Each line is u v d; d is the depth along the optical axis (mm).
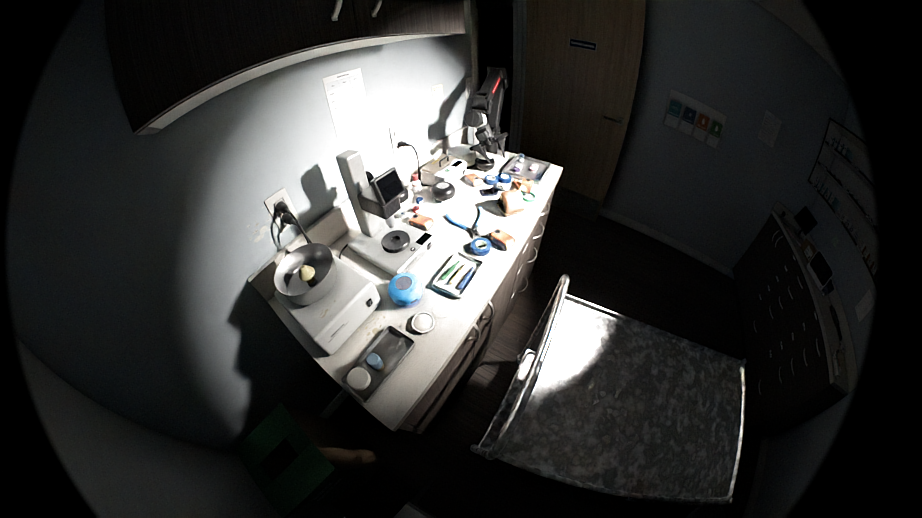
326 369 487
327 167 678
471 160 1056
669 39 821
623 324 643
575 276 1687
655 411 428
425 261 701
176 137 283
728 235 1268
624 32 940
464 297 608
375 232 739
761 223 930
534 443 456
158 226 305
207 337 473
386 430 1072
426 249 714
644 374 515
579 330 657
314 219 710
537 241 1254
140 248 270
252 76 314
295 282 544
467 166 1063
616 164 1765
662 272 1598
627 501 567
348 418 1113
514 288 1140
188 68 129
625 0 762
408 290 567
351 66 578
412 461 950
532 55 1479
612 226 2037
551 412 505
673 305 1368
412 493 823
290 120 514
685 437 334
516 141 2137
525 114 1869
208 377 481
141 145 214
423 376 475
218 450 498
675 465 289
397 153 901
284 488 424
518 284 1219
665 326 1272
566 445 436
